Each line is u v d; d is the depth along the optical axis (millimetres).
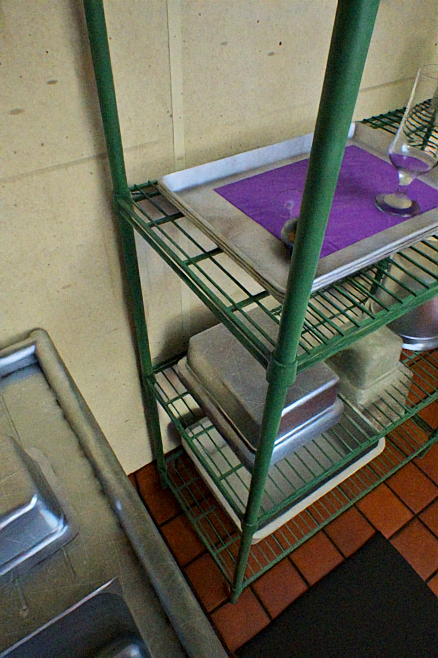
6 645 541
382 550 1452
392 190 744
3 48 562
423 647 1275
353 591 1368
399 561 1430
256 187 739
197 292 614
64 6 570
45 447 722
